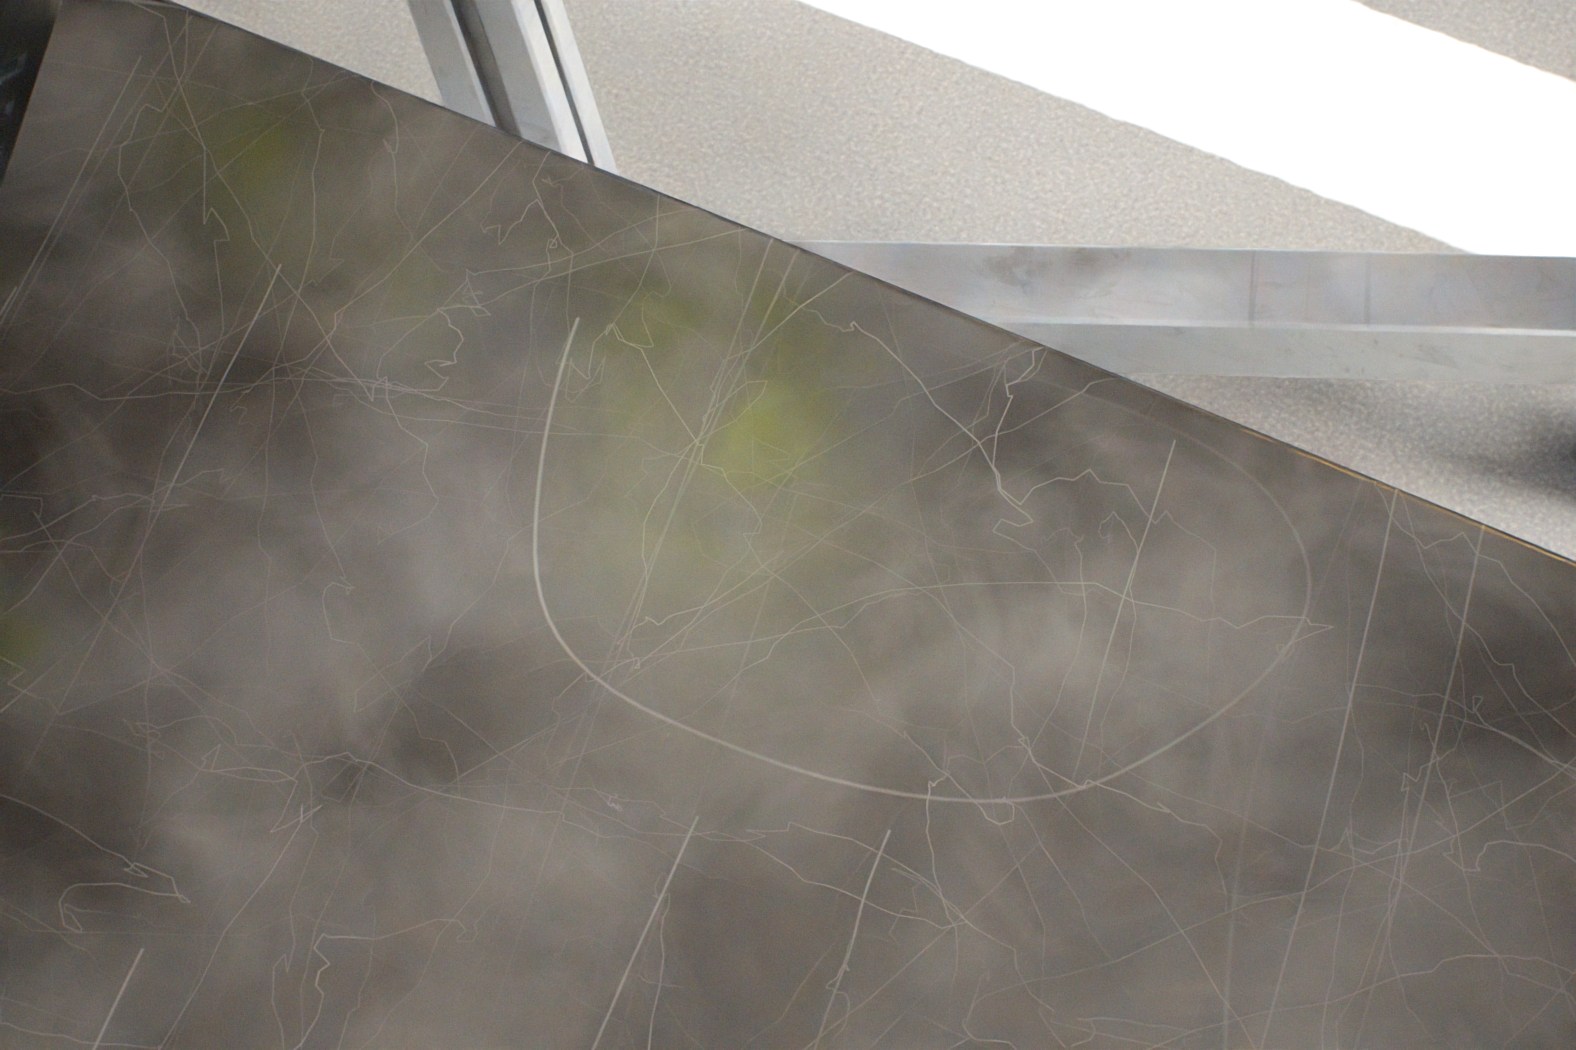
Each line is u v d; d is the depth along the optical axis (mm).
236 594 405
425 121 436
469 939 378
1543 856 363
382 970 377
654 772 385
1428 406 1455
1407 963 360
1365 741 373
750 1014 368
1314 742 374
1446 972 358
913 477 399
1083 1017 362
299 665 399
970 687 384
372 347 420
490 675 394
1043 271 1350
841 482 400
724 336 412
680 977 372
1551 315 1305
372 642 399
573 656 394
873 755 382
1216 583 386
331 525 408
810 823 379
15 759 398
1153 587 387
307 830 388
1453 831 366
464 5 1223
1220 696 379
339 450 413
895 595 391
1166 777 375
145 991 380
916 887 373
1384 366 1335
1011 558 391
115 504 414
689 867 378
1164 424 397
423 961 377
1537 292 1311
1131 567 388
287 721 395
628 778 385
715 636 392
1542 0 1553
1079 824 374
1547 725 371
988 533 393
